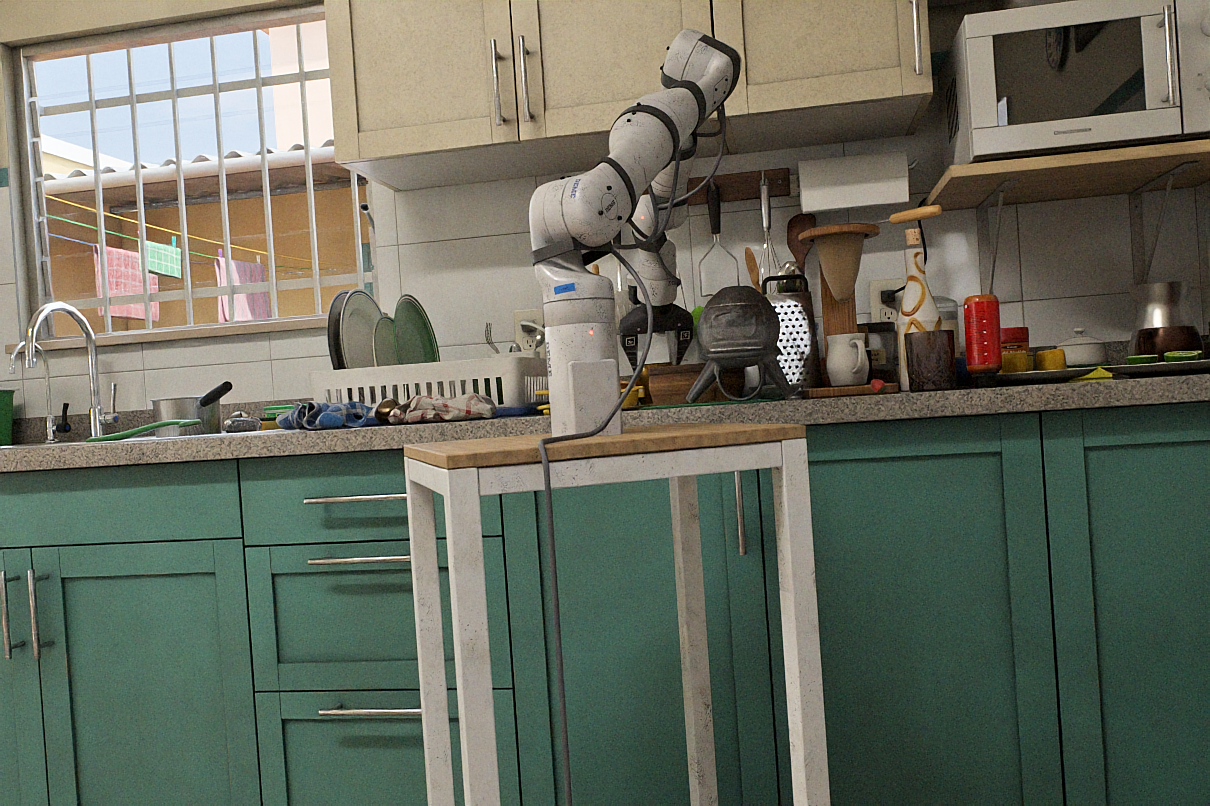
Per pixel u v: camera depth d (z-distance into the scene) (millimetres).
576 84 1968
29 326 2221
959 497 1601
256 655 1825
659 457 1105
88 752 1902
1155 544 1549
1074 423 1560
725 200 2212
